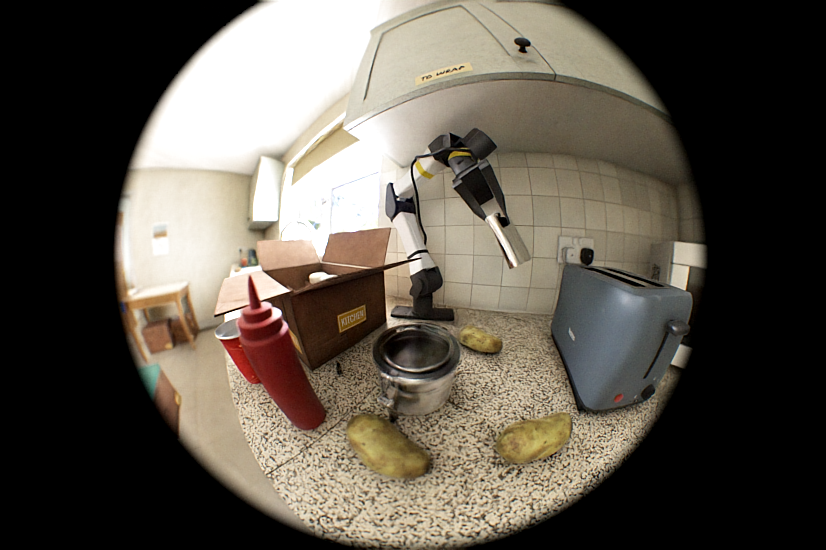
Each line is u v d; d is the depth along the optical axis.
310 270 0.504
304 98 0.639
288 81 0.414
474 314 0.444
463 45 0.123
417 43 0.165
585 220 0.281
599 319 0.097
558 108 0.136
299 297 0.198
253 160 1.156
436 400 0.137
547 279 0.365
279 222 1.347
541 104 0.150
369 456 0.061
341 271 0.489
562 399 0.096
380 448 0.070
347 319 0.288
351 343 0.293
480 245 0.464
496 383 0.178
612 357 0.052
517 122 0.234
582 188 0.269
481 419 0.119
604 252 0.249
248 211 1.522
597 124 0.102
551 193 0.331
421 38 0.155
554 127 0.197
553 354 0.198
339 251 0.507
